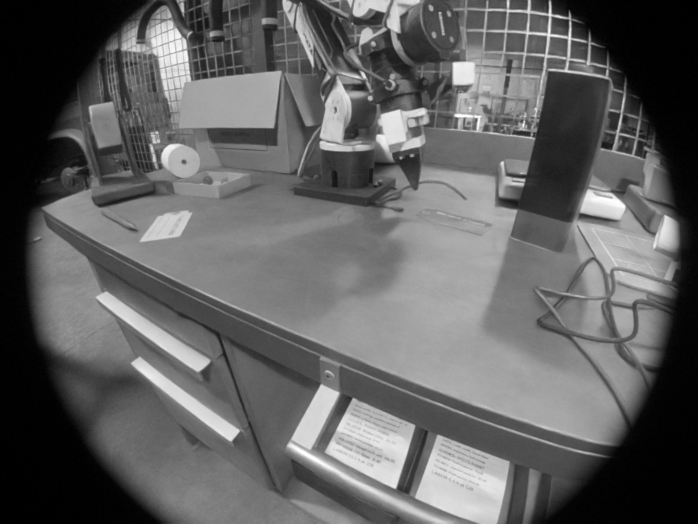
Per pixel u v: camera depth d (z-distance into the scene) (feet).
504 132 13.827
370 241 1.098
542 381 0.540
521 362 0.586
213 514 2.408
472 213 1.386
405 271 0.908
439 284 0.846
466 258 0.987
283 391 1.852
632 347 0.600
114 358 4.059
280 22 3.026
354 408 2.933
